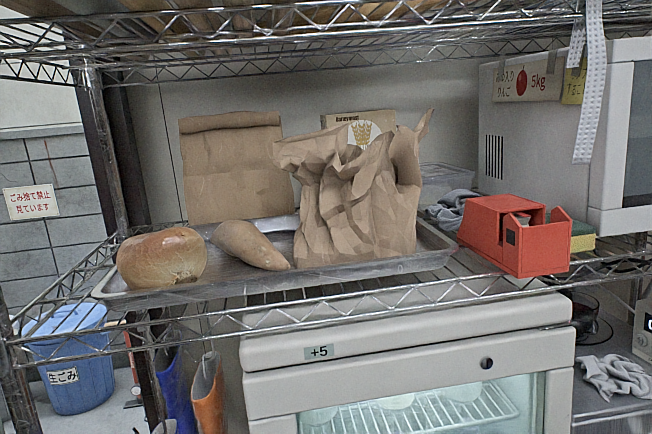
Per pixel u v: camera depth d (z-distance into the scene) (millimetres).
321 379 539
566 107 643
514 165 796
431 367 558
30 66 3289
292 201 857
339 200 597
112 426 2741
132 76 944
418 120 1055
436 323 552
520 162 776
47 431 2750
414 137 608
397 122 1049
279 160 581
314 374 536
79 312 2948
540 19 490
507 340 565
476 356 563
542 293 595
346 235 605
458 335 559
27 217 3012
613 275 1130
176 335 834
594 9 491
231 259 689
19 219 3008
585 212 632
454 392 691
